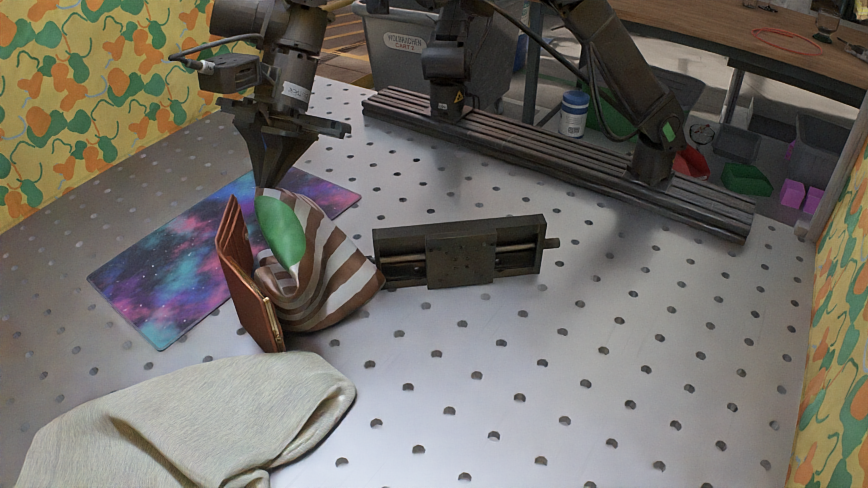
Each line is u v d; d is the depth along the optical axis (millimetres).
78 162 793
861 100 1333
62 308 583
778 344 540
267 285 468
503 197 767
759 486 409
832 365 425
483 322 579
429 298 608
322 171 825
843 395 367
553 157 798
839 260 530
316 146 889
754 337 550
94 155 817
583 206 749
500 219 595
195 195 777
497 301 604
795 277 627
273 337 493
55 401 475
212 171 831
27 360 514
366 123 953
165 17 835
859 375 350
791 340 543
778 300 594
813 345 513
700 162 1945
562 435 467
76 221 728
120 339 549
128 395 436
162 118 913
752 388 496
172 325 567
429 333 567
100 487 389
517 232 591
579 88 2594
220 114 1002
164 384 457
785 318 570
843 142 1866
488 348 550
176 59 380
